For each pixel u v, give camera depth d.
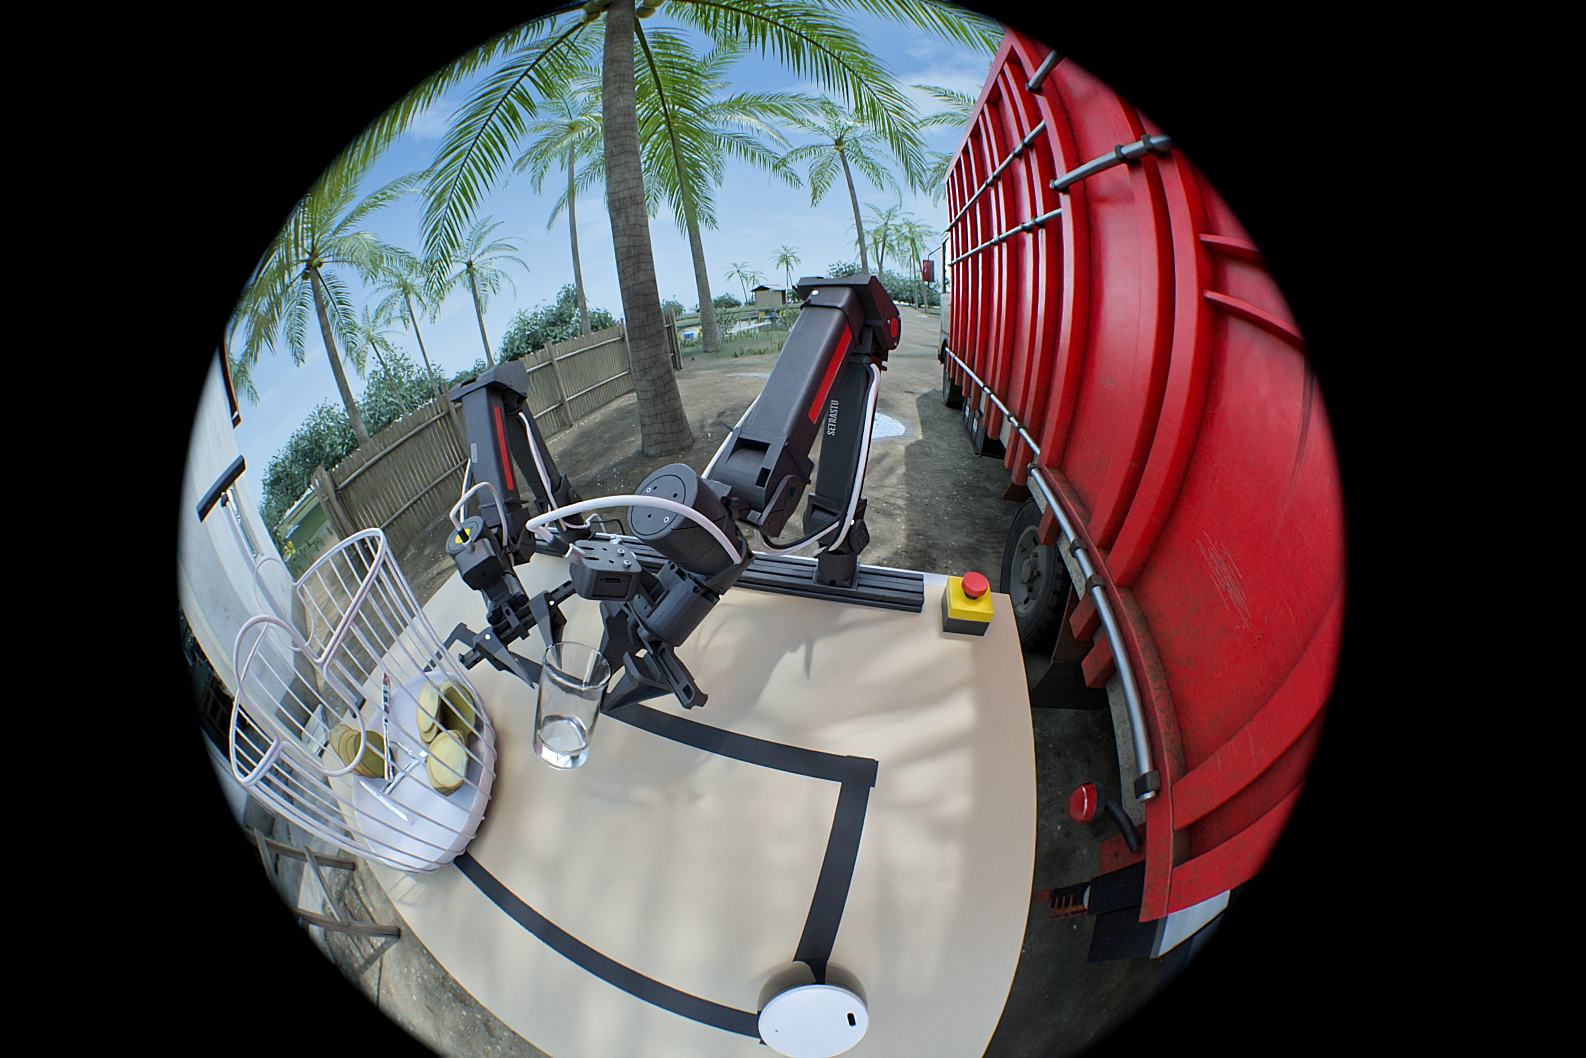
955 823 0.298
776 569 0.602
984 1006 0.107
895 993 0.157
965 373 1.945
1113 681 0.475
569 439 3.823
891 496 2.152
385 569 2.205
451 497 2.853
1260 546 0.102
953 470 2.377
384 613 1.725
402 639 0.568
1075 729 0.907
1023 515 1.203
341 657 1.373
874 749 0.386
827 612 0.561
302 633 1.393
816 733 0.413
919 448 2.685
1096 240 0.293
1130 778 0.323
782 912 0.252
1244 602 0.127
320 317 1.943
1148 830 0.158
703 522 0.232
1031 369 0.952
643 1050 0.101
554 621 0.385
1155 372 0.253
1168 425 0.244
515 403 0.446
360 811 0.123
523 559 0.434
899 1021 0.125
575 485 2.749
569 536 0.686
